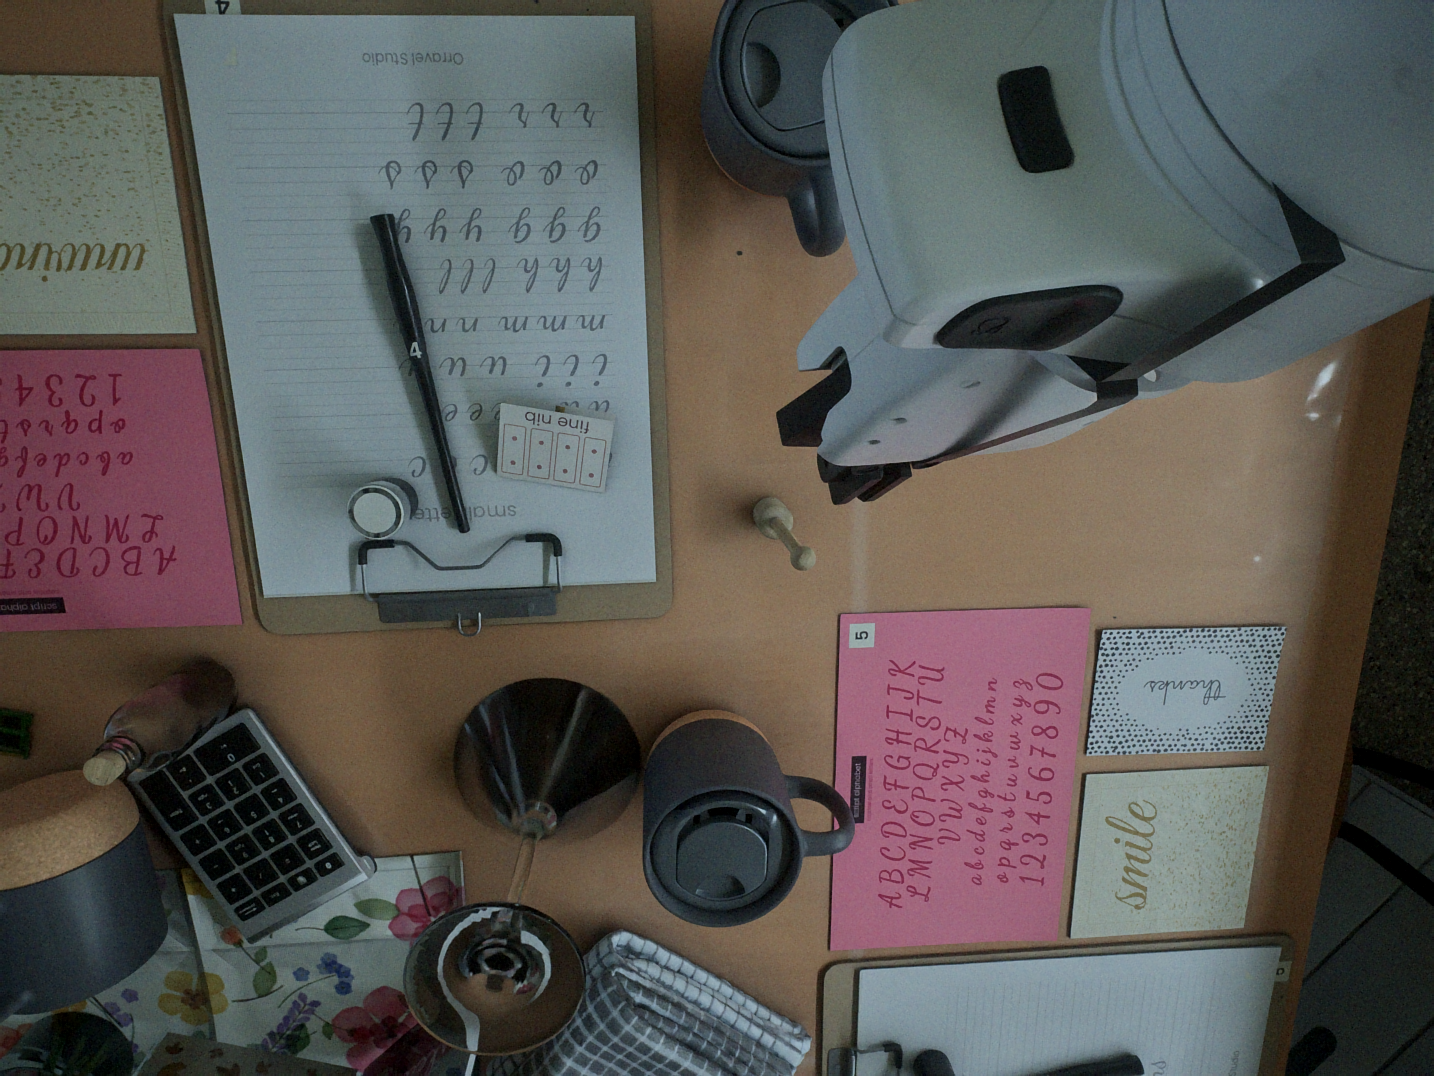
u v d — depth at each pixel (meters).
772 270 0.462
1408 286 0.143
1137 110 0.146
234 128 0.422
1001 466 0.497
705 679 0.515
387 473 0.467
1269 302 0.145
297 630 0.487
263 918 0.511
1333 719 0.553
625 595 0.496
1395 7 0.112
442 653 0.500
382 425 0.461
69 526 0.466
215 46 0.413
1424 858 1.137
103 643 0.484
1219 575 0.523
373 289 0.444
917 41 0.155
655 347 0.464
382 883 0.530
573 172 0.438
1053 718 0.535
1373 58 0.117
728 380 0.474
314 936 0.536
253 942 0.514
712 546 0.496
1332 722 0.553
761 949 0.563
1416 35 0.112
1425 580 1.379
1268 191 0.134
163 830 0.513
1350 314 0.152
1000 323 0.158
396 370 0.455
